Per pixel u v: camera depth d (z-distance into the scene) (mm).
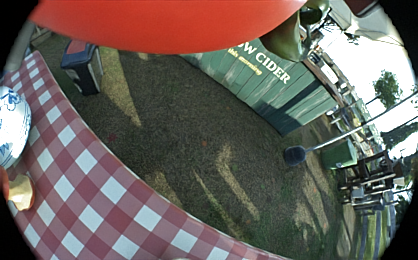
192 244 144
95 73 864
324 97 1005
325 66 1017
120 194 142
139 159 956
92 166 140
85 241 93
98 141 162
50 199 93
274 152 1495
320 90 990
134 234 126
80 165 133
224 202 1044
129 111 1083
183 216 160
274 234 1037
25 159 88
